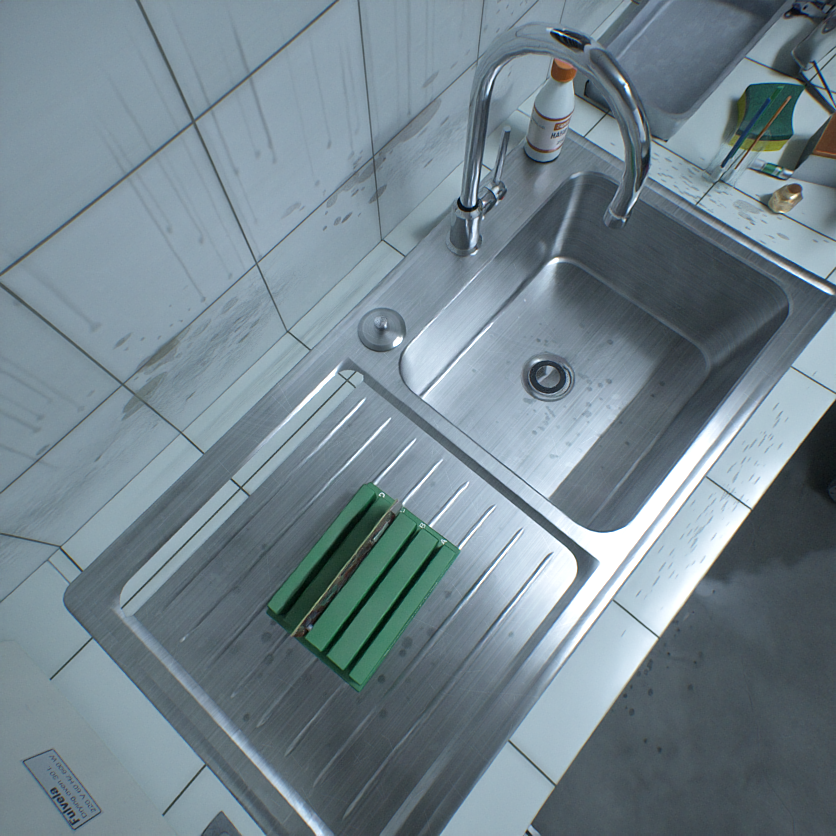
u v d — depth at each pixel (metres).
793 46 0.968
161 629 0.720
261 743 0.677
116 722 0.685
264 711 0.687
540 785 0.652
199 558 0.745
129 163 0.479
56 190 0.448
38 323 0.511
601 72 0.516
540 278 1.074
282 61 0.533
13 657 0.669
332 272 0.838
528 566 0.731
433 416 0.791
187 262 0.601
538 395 1.000
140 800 0.629
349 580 0.690
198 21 0.452
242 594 0.730
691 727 1.417
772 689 1.440
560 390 1.003
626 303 1.053
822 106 0.932
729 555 1.539
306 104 0.589
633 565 0.720
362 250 0.864
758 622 1.486
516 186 0.906
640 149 0.545
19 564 0.714
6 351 0.505
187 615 0.724
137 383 0.663
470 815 0.645
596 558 0.725
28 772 0.550
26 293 0.484
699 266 0.910
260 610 0.721
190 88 0.479
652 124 0.913
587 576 0.719
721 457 0.764
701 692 1.439
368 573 0.692
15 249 0.453
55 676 0.703
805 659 1.459
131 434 0.717
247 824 0.649
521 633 0.706
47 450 0.621
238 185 0.588
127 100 0.446
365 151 0.716
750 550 1.542
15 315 0.489
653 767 1.393
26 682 0.648
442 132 0.828
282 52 0.527
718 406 0.786
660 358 1.017
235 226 0.622
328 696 0.690
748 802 1.373
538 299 1.061
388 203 0.837
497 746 0.662
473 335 1.027
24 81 0.394
